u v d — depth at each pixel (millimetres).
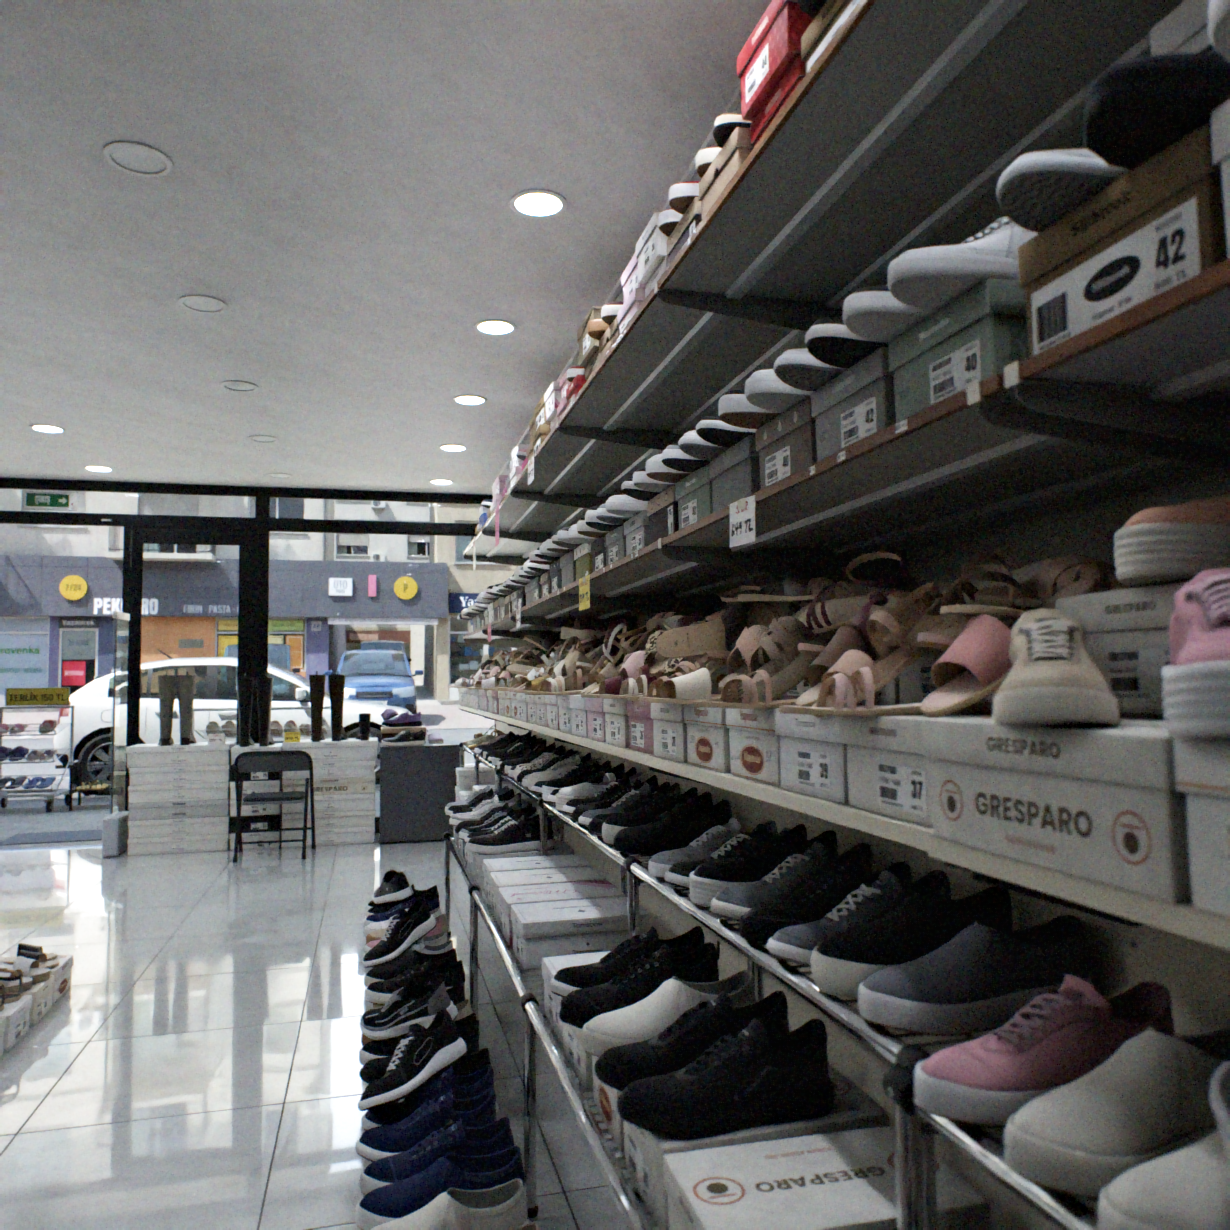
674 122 2348
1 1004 2793
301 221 2830
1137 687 885
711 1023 1295
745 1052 1184
